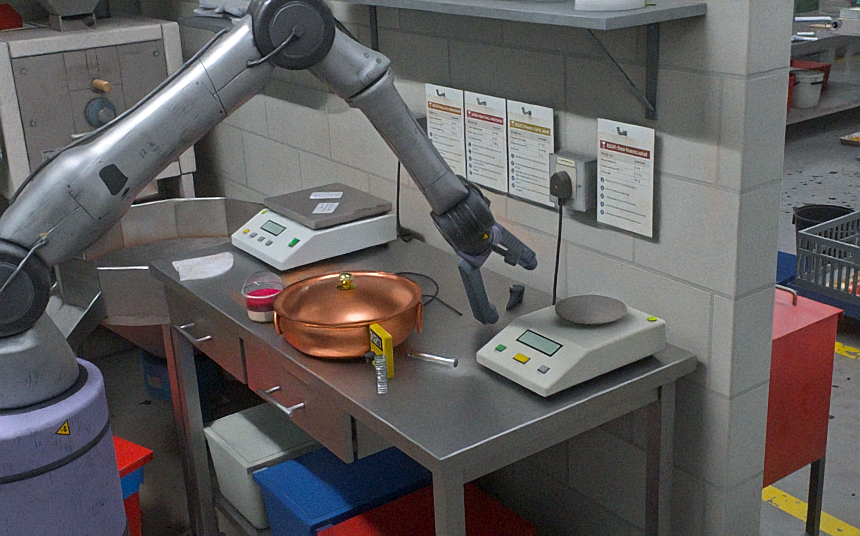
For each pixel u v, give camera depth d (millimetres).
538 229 2329
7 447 1483
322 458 2622
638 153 1995
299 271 2524
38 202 1511
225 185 3733
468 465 1706
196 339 2413
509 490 2668
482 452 1717
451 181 1710
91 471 1586
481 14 1938
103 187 1527
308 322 1987
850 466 3217
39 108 3222
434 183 1701
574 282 2269
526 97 2260
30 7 3796
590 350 1854
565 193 2125
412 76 2601
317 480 2526
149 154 1544
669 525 2110
